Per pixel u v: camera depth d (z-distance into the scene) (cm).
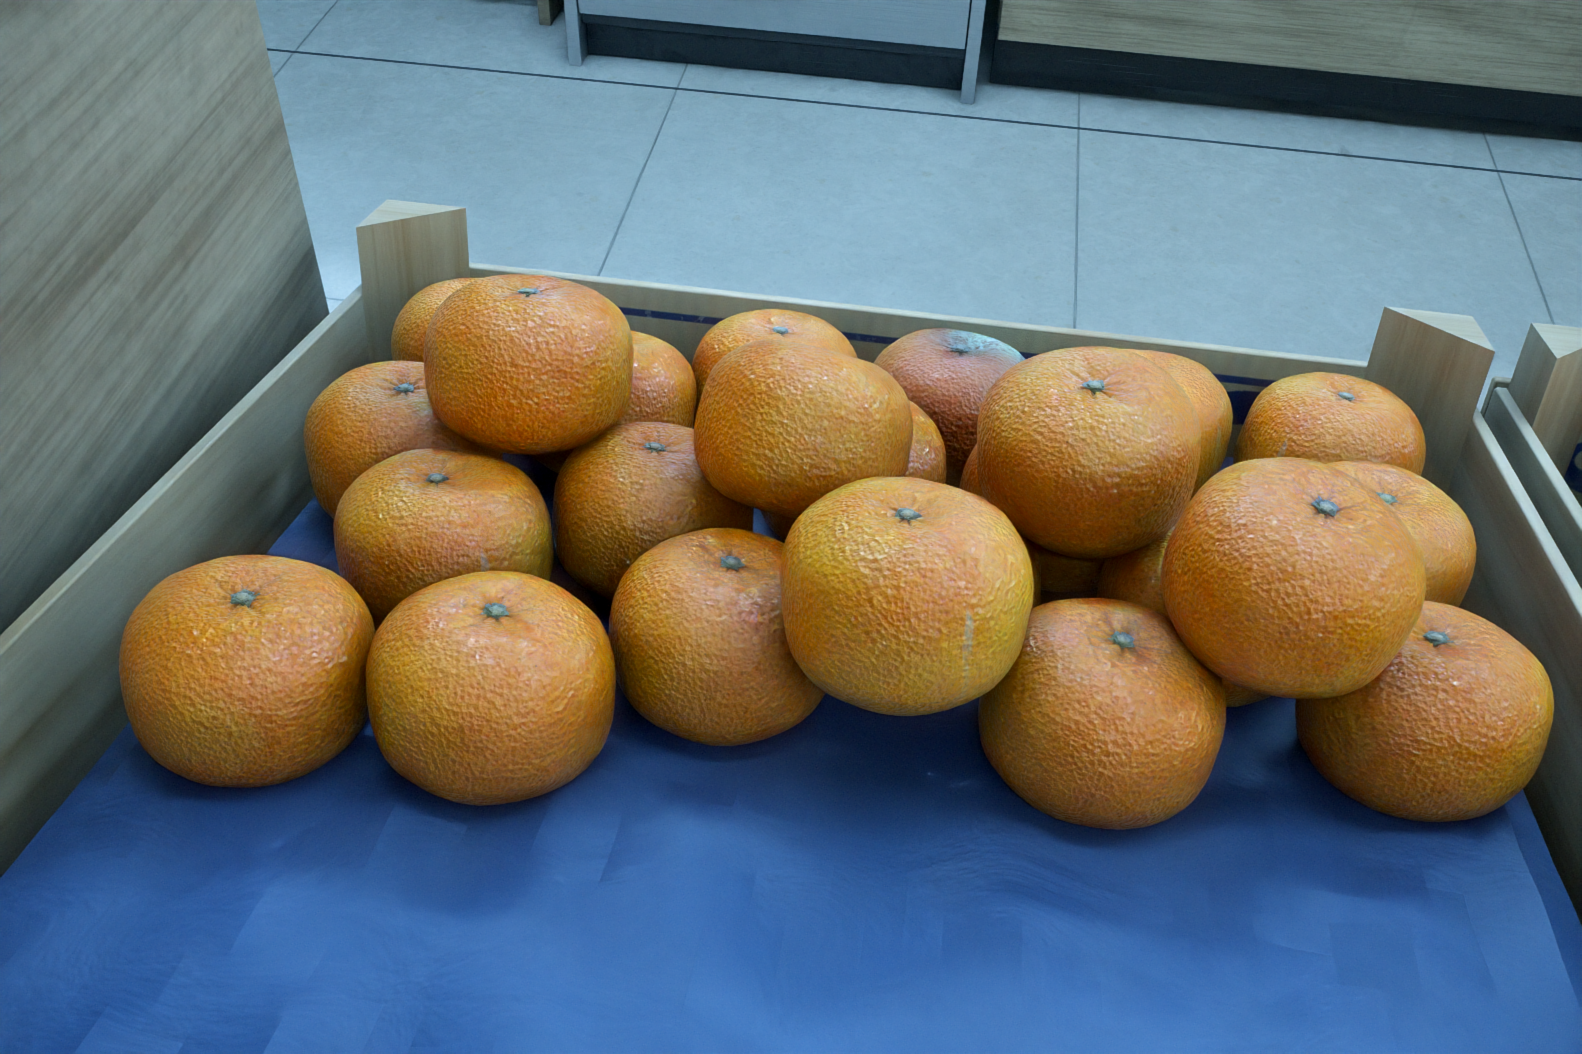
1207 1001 31.3
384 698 34.0
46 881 32.4
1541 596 42.4
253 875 32.7
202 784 35.2
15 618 38.8
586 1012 30.2
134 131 41.6
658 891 33.0
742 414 38.1
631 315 55.3
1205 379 48.5
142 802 34.6
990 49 232.0
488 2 239.0
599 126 212.0
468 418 40.9
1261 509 33.8
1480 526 47.7
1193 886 34.6
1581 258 194.8
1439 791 35.4
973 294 185.2
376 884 32.9
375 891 32.7
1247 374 53.1
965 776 37.2
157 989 29.9
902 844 35.0
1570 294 188.8
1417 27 203.5
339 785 35.6
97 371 41.2
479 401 40.5
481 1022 29.8
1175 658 35.2
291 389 48.1
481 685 33.4
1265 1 204.1
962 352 49.3
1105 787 34.3
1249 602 33.2
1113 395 38.4
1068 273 189.0
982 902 33.6
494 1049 29.1
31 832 36.4
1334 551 32.9
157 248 43.6
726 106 217.0
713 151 207.9
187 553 42.6
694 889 33.1
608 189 200.2
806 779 36.6
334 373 51.4
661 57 225.9
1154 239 195.1
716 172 204.0
